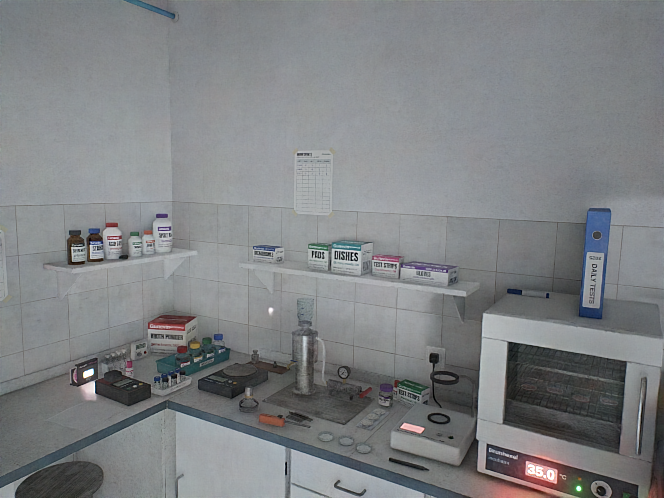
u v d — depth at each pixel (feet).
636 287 5.952
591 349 4.646
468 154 6.739
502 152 6.527
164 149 9.253
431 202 7.050
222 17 8.499
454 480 5.302
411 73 7.011
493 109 6.531
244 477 6.590
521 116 6.376
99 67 8.051
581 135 6.075
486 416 5.181
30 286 7.401
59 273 7.669
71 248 7.422
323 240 7.964
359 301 7.757
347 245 7.157
